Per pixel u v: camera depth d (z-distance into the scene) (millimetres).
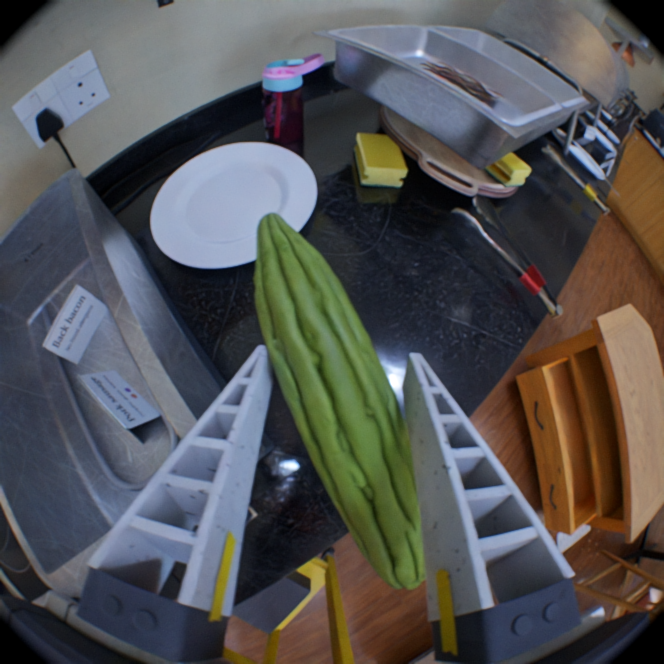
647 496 602
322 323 91
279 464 331
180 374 183
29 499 138
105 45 220
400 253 425
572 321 1429
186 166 438
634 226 1677
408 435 105
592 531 1030
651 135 1047
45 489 166
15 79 138
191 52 344
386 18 480
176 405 150
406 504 94
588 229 491
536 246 454
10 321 237
